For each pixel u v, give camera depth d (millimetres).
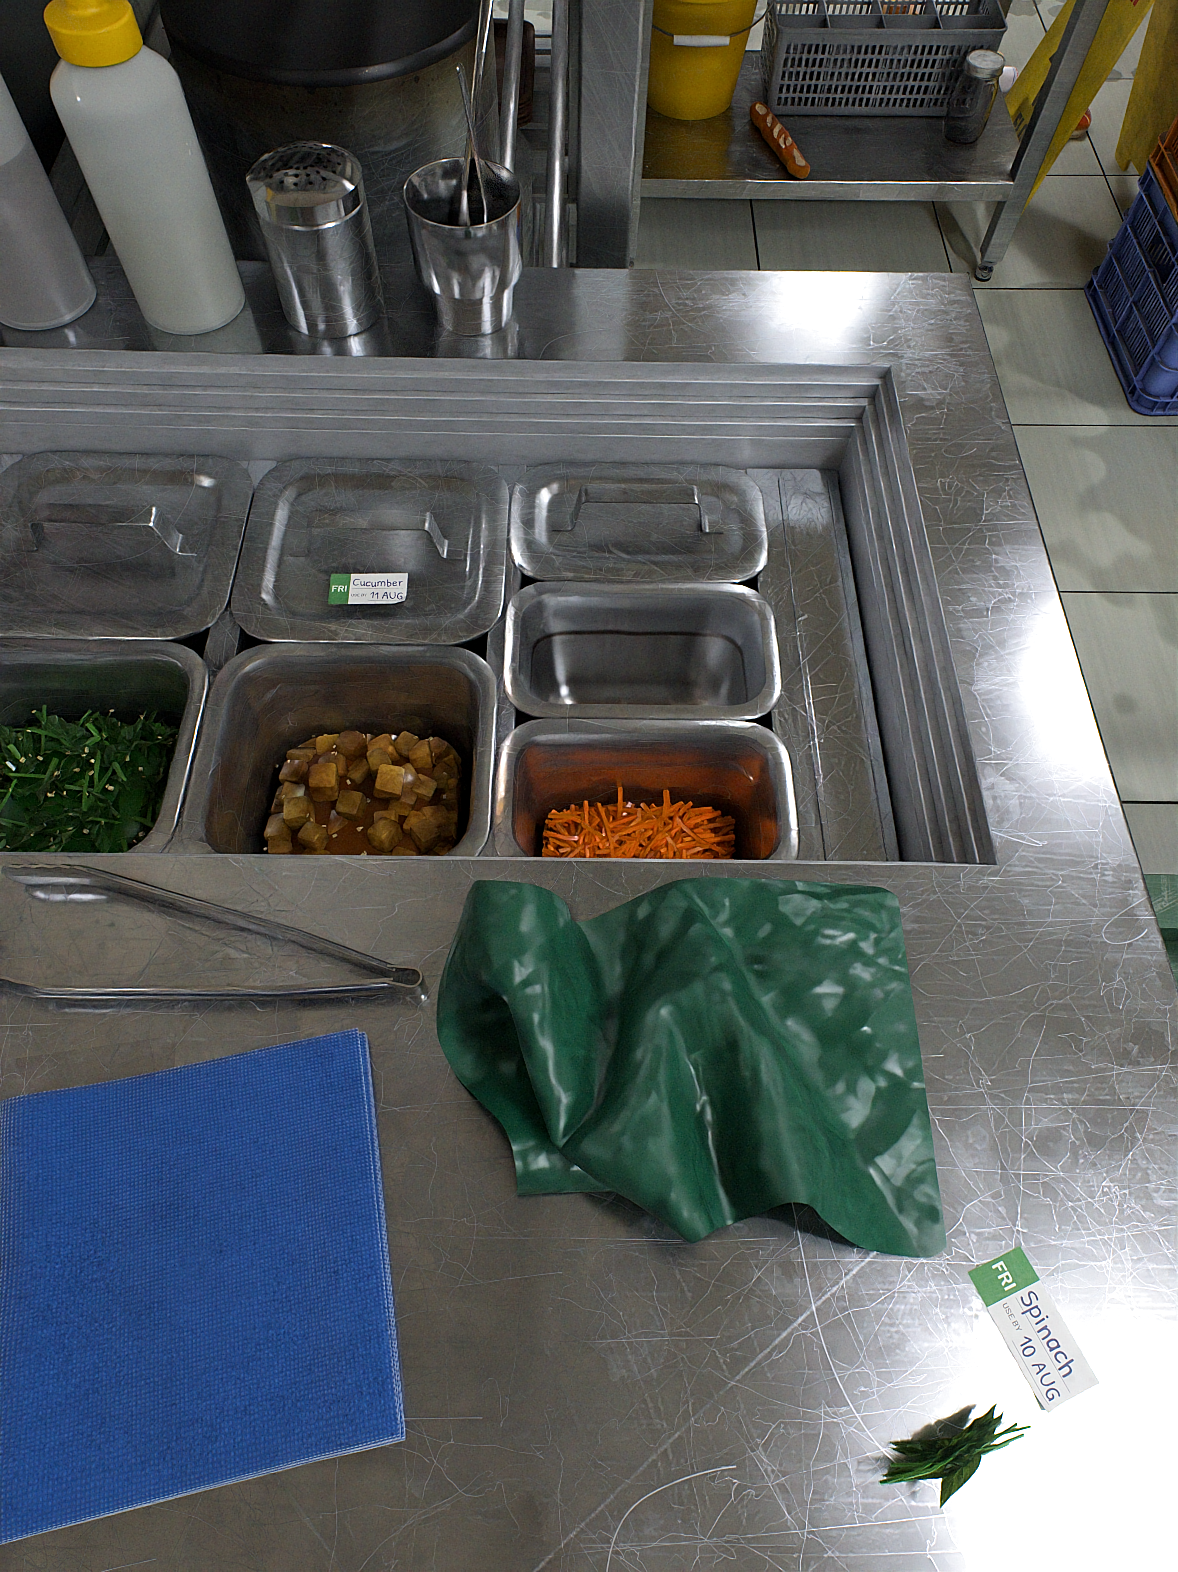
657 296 696
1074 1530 359
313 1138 409
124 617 637
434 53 758
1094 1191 414
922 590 583
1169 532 1741
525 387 674
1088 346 1980
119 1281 385
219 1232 394
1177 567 1702
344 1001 447
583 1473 364
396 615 648
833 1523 358
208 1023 442
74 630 631
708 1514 359
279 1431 363
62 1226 392
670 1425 372
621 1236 402
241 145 795
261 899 471
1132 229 1905
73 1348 373
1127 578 1689
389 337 670
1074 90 1956
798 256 2111
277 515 683
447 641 632
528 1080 428
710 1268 397
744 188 1907
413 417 682
